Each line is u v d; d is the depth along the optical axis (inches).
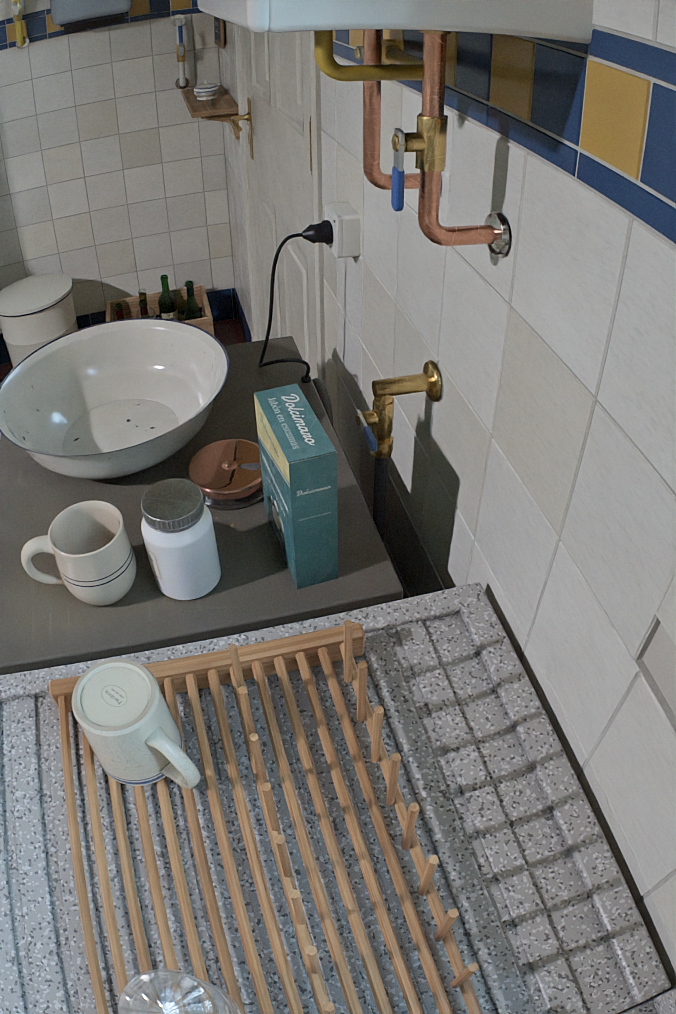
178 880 20.95
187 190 101.42
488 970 19.54
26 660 30.18
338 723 27.12
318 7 13.66
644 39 13.46
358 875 22.38
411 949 20.41
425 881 19.56
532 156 20.48
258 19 13.59
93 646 30.87
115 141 92.67
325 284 51.93
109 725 21.41
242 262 99.40
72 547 32.83
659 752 19.66
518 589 28.82
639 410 18.39
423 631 30.10
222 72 87.06
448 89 24.66
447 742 26.23
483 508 31.02
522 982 19.12
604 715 22.98
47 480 39.05
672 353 16.39
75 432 41.95
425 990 19.26
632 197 16.21
